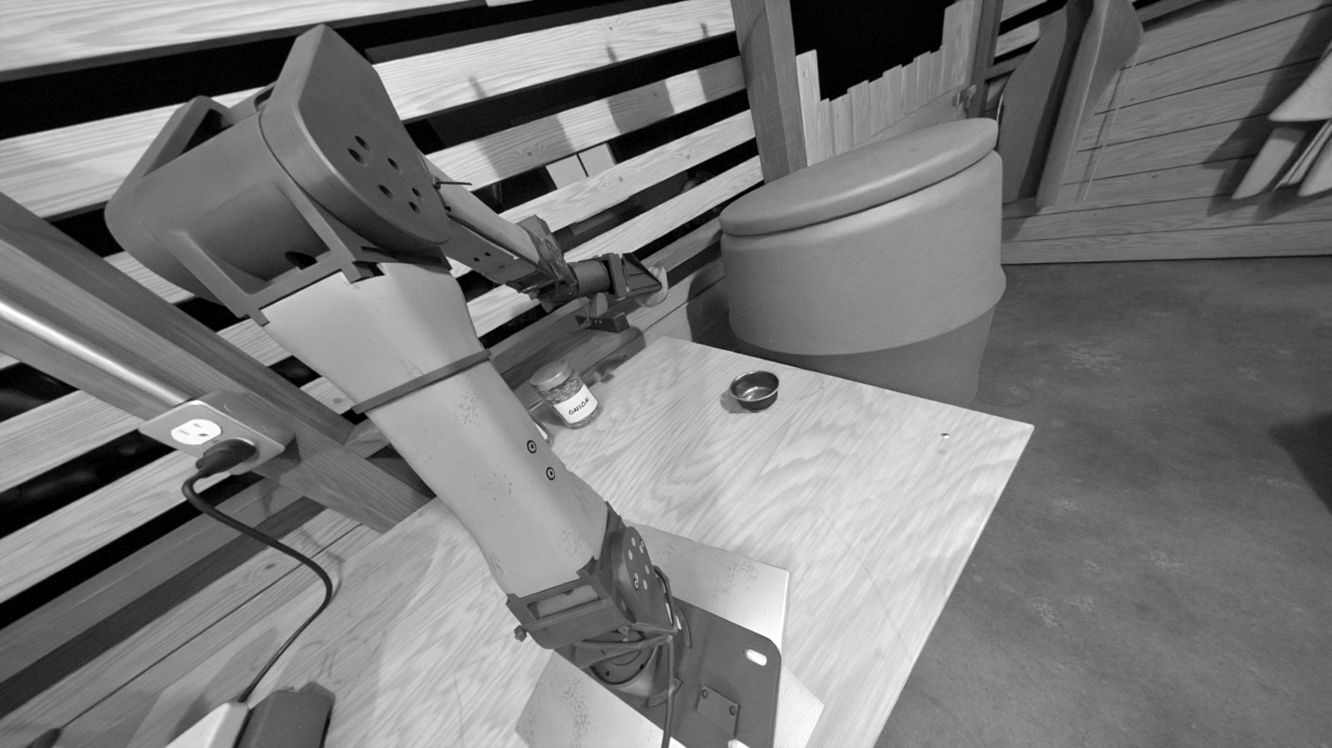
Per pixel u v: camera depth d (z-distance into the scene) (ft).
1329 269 3.494
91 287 1.059
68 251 1.088
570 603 0.569
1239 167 3.613
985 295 1.548
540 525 0.514
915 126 3.855
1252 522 2.271
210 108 0.466
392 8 1.419
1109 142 4.102
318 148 0.327
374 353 0.410
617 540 0.639
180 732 1.196
